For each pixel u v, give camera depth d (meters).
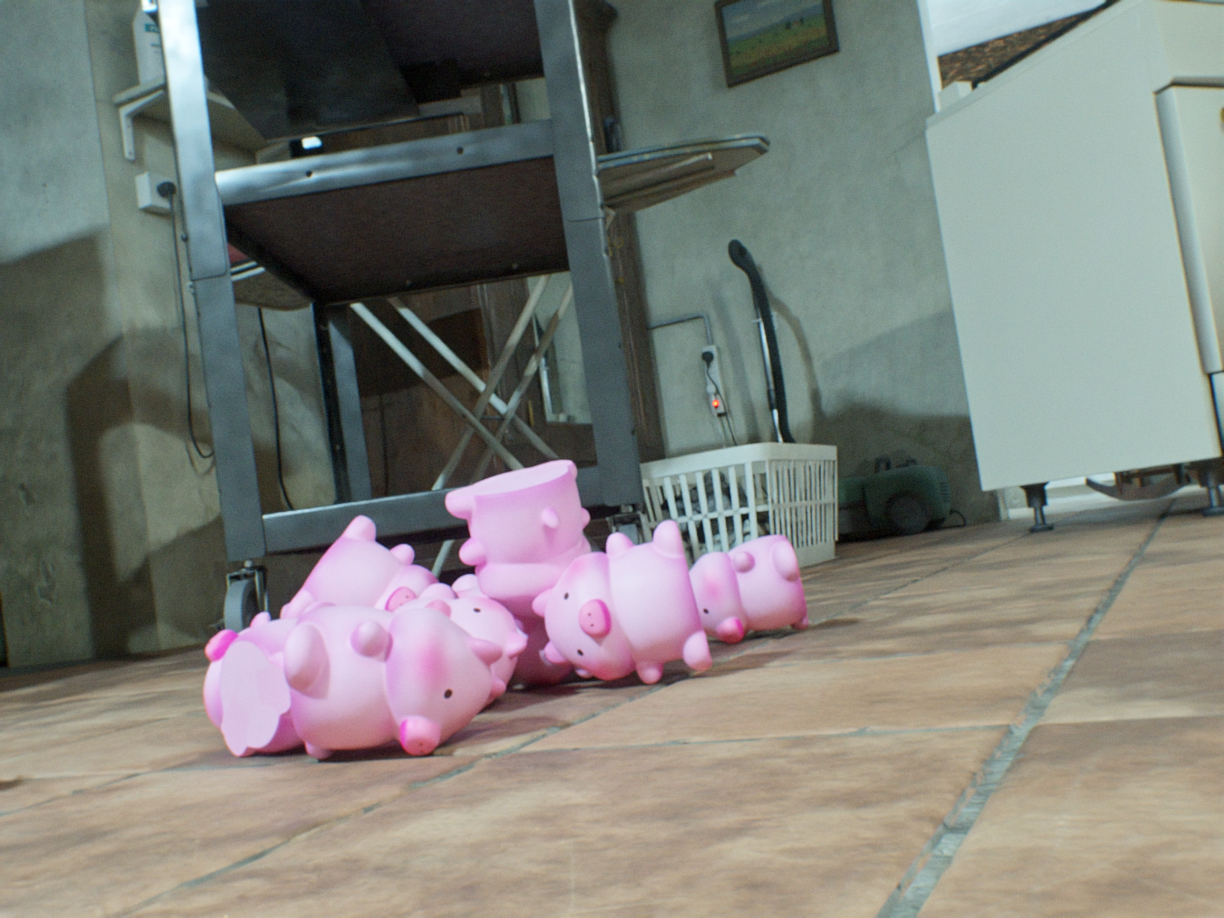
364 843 0.425
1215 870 0.273
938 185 2.487
